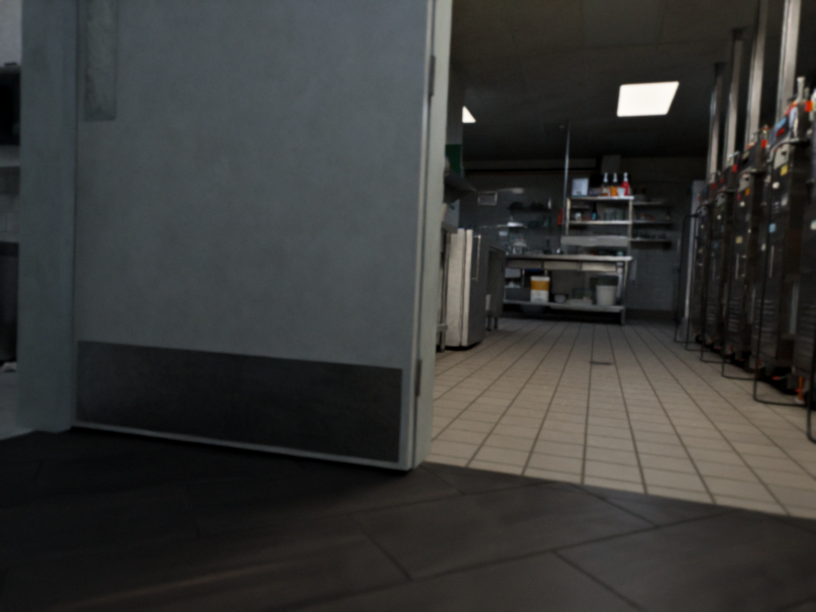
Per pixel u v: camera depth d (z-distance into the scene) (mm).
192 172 1694
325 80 1575
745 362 3766
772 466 1779
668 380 3330
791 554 1189
